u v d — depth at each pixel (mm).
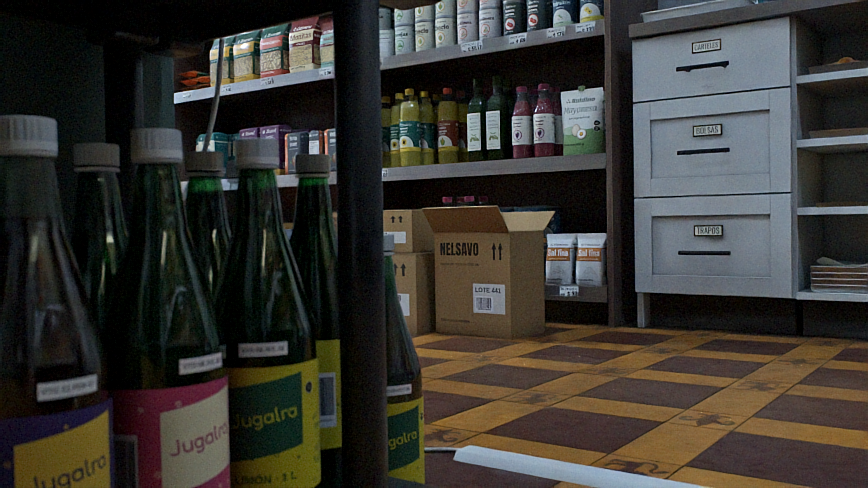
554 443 1139
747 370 1651
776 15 2061
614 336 2159
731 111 2141
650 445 1120
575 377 1610
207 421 533
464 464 1048
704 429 1198
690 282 2219
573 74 2772
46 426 448
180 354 519
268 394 586
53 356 453
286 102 3589
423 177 2710
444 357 1875
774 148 2081
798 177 2081
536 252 2235
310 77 3002
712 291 2185
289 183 3083
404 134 2786
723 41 2148
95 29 832
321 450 716
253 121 3719
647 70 2272
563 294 2416
